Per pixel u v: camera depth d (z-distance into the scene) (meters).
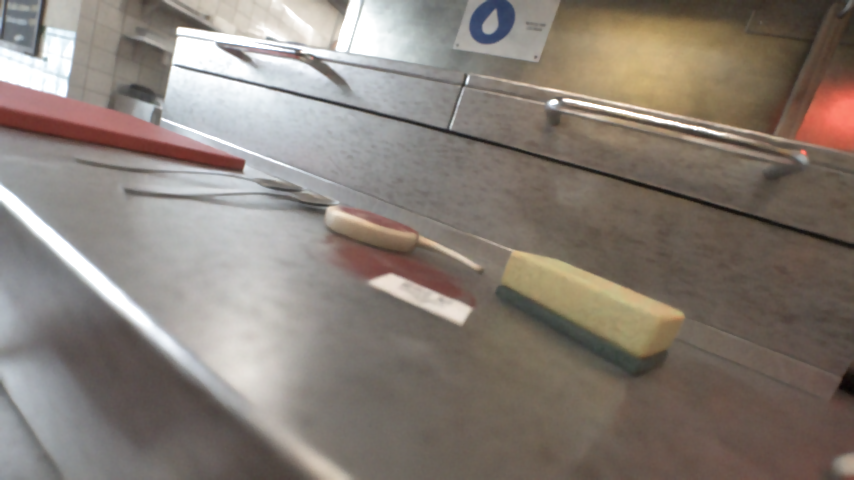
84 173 0.187
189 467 0.075
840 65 0.512
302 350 0.094
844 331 0.241
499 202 0.349
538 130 0.327
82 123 0.271
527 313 0.209
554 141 0.321
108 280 0.095
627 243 0.301
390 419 0.079
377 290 0.163
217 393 0.071
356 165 0.420
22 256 0.115
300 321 0.110
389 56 0.858
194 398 0.073
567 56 0.684
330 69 0.429
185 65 0.557
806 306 0.250
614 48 0.647
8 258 0.121
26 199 0.127
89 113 0.361
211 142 0.537
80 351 0.097
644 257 0.296
